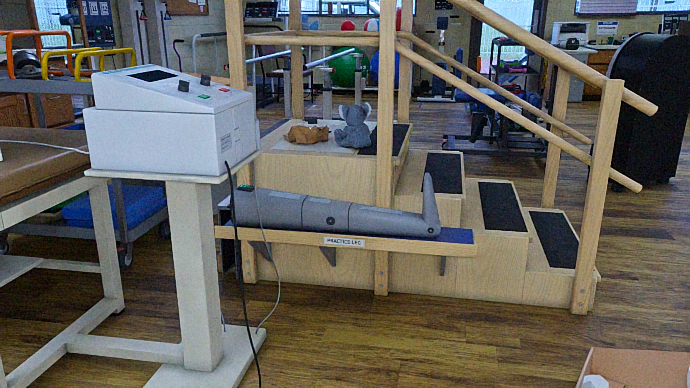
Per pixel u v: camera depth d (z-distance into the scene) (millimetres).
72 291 2416
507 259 2257
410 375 1853
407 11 2823
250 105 1667
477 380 1830
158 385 1746
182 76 1647
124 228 2531
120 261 2567
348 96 8131
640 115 3581
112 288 2178
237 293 2392
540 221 2807
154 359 1857
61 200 1695
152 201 2812
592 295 2237
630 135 3606
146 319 2193
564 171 4252
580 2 7698
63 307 2286
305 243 2101
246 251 2430
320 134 2514
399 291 2397
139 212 2713
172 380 1768
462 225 2349
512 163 4479
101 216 2081
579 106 7213
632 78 3540
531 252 2447
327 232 2147
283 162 2309
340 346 2012
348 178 2277
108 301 2173
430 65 2075
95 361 1933
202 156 1453
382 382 1818
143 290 2421
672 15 7269
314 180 2308
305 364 1910
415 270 2351
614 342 2048
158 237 2992
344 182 2286
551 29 7908
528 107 2825
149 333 2097
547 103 4355
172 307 2281
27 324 2165
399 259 2349
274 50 7314
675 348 2017
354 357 1948
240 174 2317
